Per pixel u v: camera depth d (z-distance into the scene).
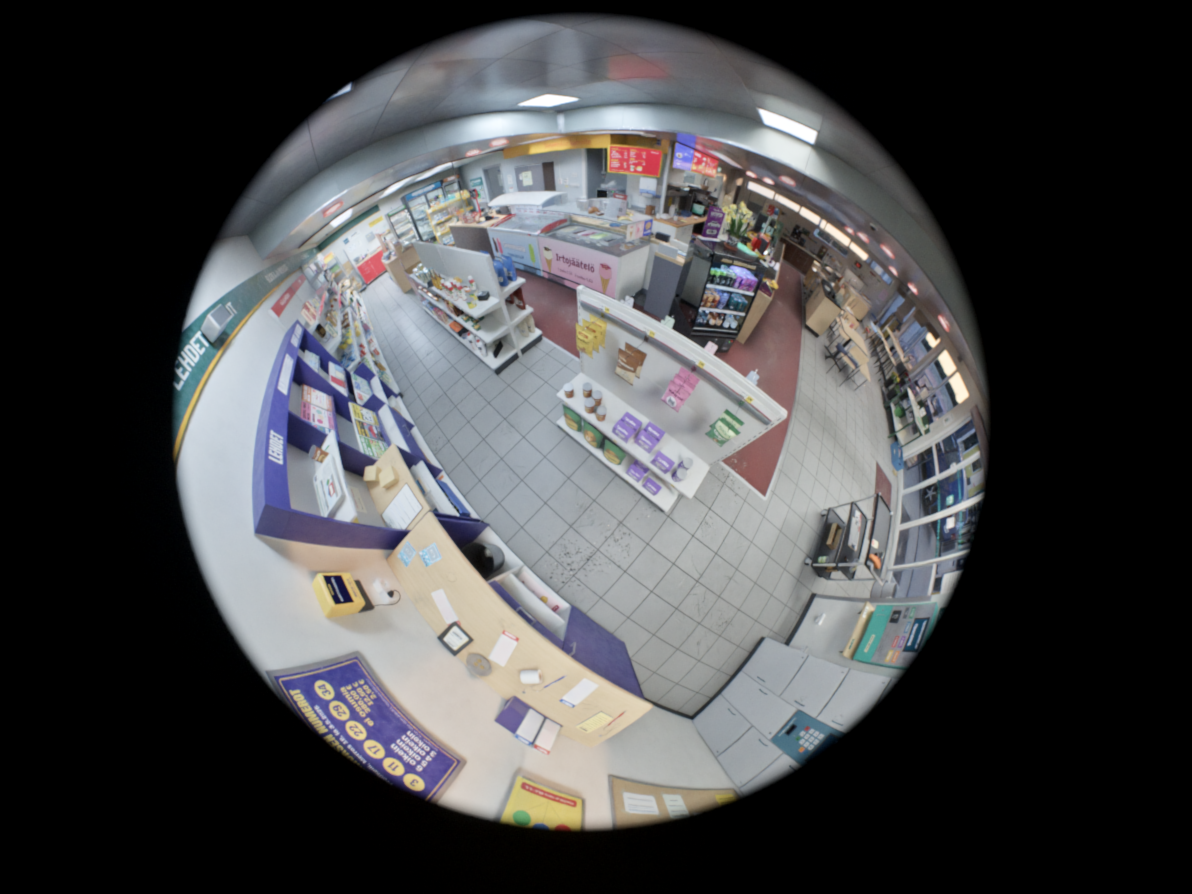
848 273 3.231
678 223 3.000
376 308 3.727
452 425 2.233
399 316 3.358
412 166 1.369
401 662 0.373
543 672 0.611
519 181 3.605
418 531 0.901
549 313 2.979
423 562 0.831
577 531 1.764
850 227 1.476
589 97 0.871
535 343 2.659
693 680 1.032
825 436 2.016
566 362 2.552
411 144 0.819
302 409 0.761
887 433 1.911
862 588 0.959
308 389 0.894
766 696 0.489
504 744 0.246
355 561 0.610
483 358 2.454
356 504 0.891
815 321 2.759
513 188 4.198
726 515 1.746
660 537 1.711
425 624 0.668
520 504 1.872
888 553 0.997
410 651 0.457
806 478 1.808
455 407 2.333
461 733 0.217
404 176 1.808
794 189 1.788
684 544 1.667
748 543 1.602
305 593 0.250
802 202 2.869
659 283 2.481
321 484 0.628
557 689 0.564
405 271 2.843
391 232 4.330
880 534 0.703
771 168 1.199
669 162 2.136
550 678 0.596
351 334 1.898
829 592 1.136
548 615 1.121
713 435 0.939
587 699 0.534
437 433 2.195
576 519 1.810
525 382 2.444
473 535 1.550
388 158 0.782
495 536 1.649
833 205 1.007
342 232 2.910
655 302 2.754
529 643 0.683
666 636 1.301
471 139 1.227
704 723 0.606
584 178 3.121
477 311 1.799
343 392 1.281
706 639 1.234
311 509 0.530
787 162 0.685
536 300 3.147
